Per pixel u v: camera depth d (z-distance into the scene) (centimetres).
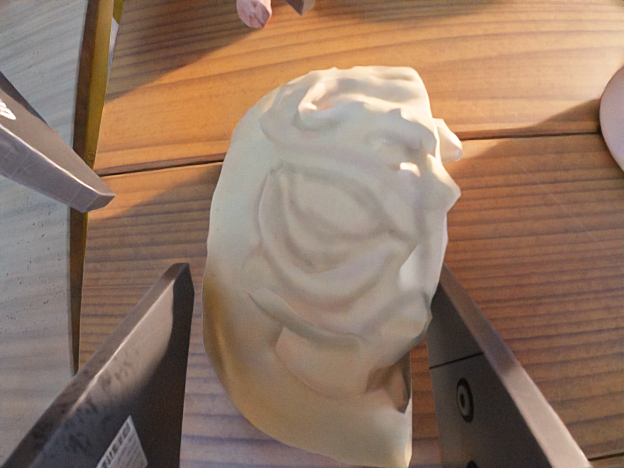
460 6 15.0
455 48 14.5
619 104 11.0
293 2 9.1
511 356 5.2
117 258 14.4
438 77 14.3
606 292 11.5
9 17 29.2
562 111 13.2
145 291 13.9
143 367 6.9
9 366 21.0
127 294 14.0
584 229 12.1
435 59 14.5
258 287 9.3
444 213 7.5
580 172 12.6
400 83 8.5
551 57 13.8
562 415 10.9
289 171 10.0
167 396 7.8
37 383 20.4
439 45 14.6
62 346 20.7
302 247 9.0
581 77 13.5
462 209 13.0
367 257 8.0
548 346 11.5
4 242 23.2
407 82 8.6
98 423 5.3
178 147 15.2
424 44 14.7
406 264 7.5
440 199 7.4
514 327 11.8
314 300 8.6
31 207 23.4
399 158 8.0
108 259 14.4
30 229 23.0
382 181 8.1
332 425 9.0
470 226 12.8
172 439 7.8
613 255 11.8
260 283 9.4
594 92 13.2
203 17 16.7
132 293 14.0
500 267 12.3
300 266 8.7
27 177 7.1
